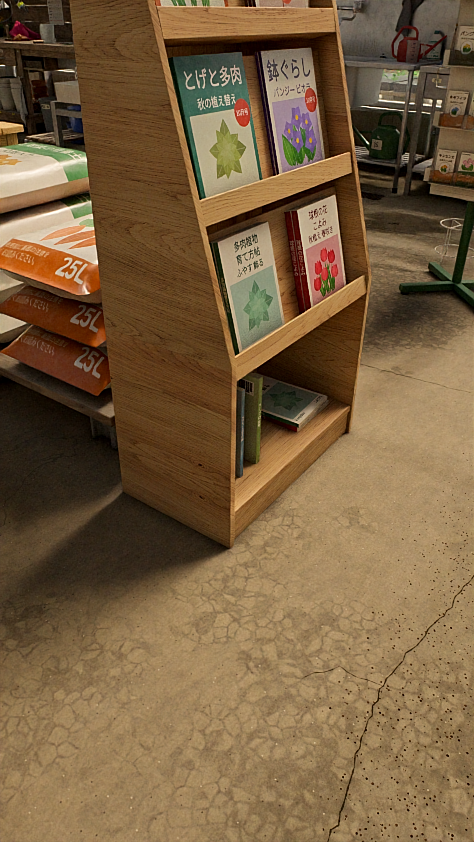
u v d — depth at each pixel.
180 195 1.147
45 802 1.044
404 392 2.171
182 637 1.322
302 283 1.520
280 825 1.020
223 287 1.290
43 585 1.434
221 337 1.243
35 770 1.088
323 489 1.732
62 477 1.759
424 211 4.090
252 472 1.629
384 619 1.367
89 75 1.147
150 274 1.281
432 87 4.020
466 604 1.404
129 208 1.235
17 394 2.125
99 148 1.212
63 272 1.520
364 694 1.217
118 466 1.805
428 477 1.782
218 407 1.338
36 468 1.792
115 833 1.007
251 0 1.275
